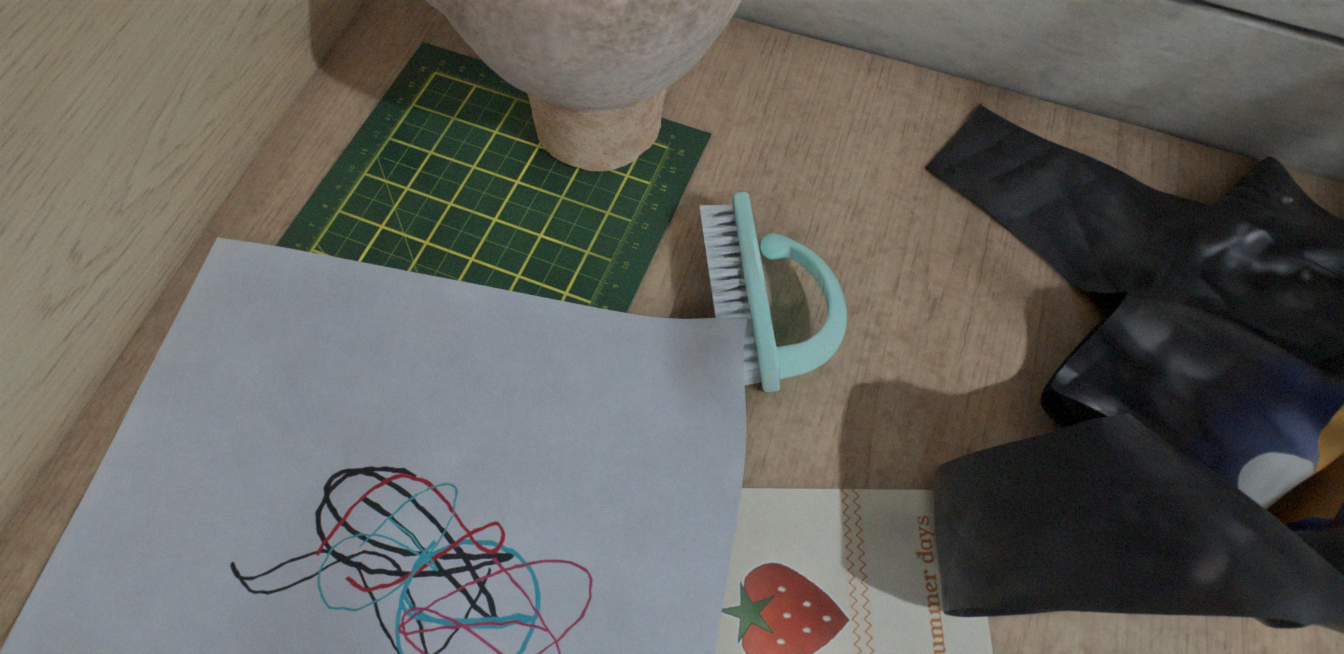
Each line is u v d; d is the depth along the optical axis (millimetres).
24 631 335
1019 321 419
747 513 371
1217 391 361
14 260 325
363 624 343
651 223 436
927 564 363
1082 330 418
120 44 343
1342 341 369
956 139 468
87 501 363
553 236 431
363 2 506
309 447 376
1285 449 341
